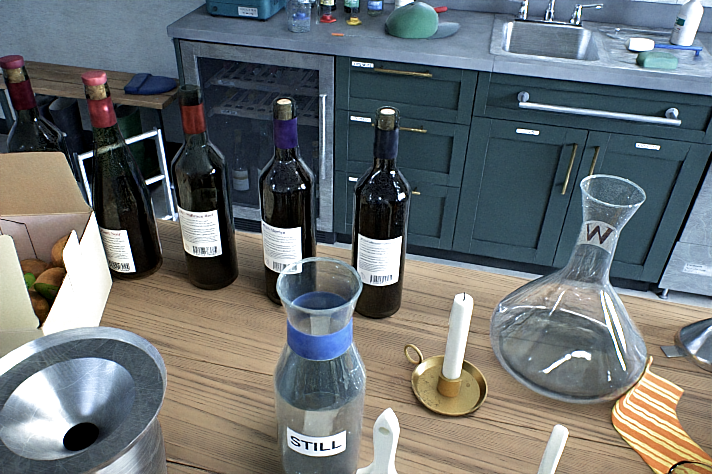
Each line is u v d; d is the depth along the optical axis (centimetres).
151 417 53.1
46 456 51.3
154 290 89.6
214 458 67.1
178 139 320.6
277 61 220.8
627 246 231.2
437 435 70.4
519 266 255.0
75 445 65.4
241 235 101.6
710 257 226.1
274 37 214.1
